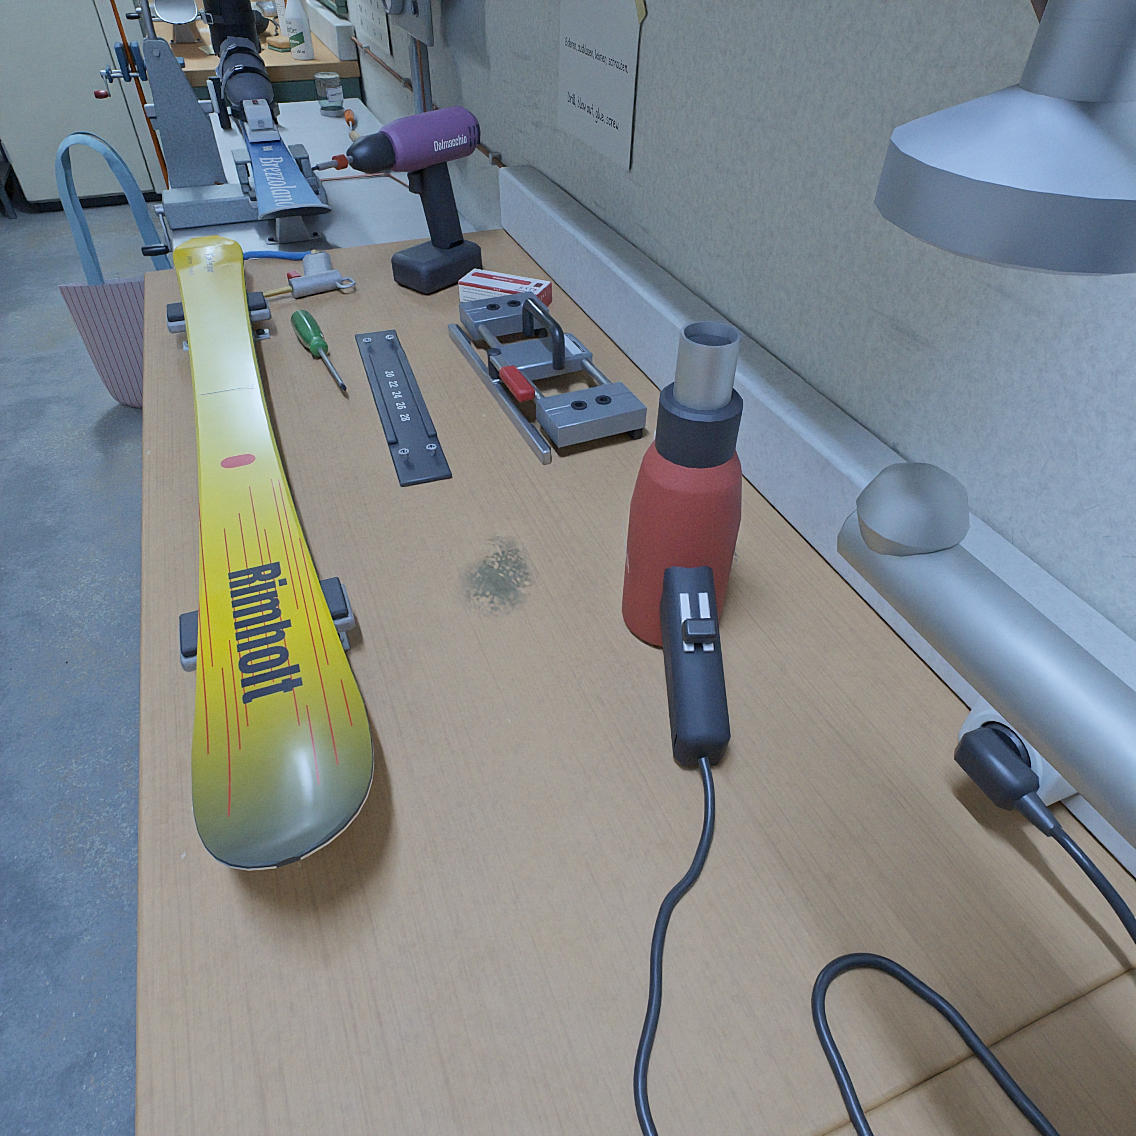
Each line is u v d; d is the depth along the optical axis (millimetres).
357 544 694
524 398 801
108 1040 1175
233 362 814
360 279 1139
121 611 1849
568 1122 376
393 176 1801
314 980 422
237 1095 382
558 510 734
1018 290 513
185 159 1712
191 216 1530
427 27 1330
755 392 721
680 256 905
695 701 503
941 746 540
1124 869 475
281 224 1465
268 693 499
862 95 596
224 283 981
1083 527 511
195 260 1042
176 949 433
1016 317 519
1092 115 133
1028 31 466
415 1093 384
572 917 449
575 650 603
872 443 654
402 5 1430
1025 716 172
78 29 3521
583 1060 395
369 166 957
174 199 1524
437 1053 397
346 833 486
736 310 825
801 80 653
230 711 487
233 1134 370
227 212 1549
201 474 666
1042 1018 415
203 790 436
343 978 423
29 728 1596
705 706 502
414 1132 372
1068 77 133
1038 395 518
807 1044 402
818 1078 391
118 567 1964
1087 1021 411
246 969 426
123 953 1269
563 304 1082
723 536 532
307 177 1569
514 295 1003
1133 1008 416
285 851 376
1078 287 475
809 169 670
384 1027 405
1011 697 175
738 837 488
